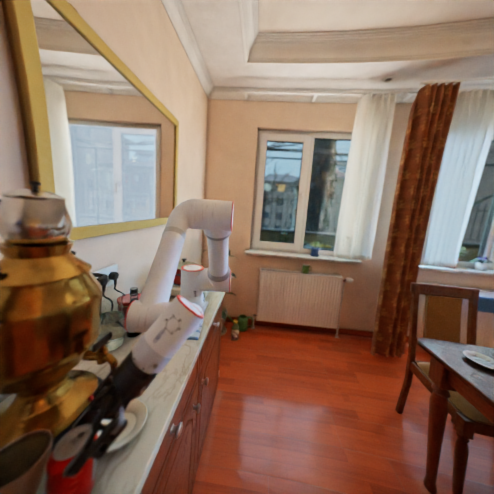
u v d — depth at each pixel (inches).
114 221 37.30
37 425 19.01
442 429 45.09
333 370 76.34
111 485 17.50
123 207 39.43
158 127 49.91
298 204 95.76
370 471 49.11
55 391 20.62
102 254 35.97
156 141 49.46
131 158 40.72
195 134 78.02
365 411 62.20
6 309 16.11
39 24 24.67
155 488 23.06
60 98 26.74
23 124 23.65
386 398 67.18
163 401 23.96
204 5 53.84
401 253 77.87
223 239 33.45
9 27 22.48
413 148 74.77
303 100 87.52
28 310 16.53
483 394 34.15
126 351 31.24
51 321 17.29
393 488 47.09
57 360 18.13
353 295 96.80
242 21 56.89
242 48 66.03
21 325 16.32
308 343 90.63
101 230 33.84
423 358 87.51
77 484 15.79
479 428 44.61
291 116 89.08
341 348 88.88
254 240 99.52
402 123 86.11
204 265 100.79
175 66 58.17
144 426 21.41
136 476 17.96
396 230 78.94
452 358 41.28
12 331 16.17
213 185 95.52
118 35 36.89
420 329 91.20
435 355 41.76
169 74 55.04
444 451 55.29
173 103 58.31
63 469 15.21
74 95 28.49
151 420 21.96
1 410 20.05
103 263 36.37
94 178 32.27
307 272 92.56
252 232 99.82
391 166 88.44
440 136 72.02
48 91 25.42
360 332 98.23
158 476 23.71
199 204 30.76
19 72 22.96
